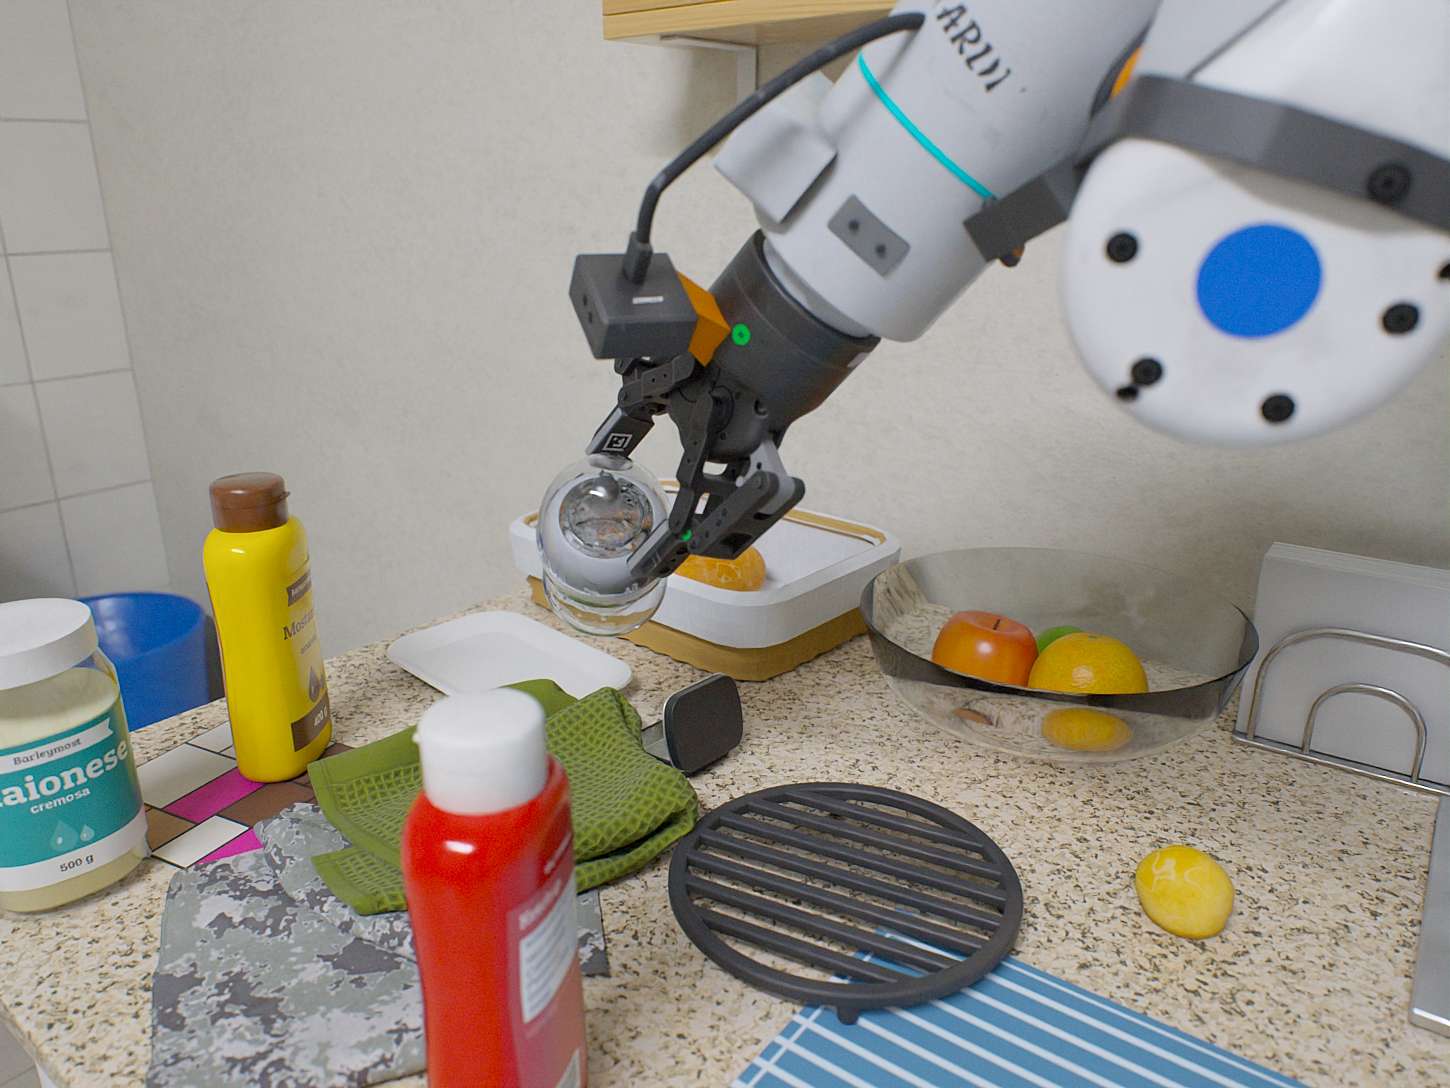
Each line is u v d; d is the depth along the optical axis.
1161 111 0.271
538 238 1.171
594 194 1.103
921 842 0.616
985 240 0.408
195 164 1.584
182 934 0.539
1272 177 0.266
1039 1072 0.456
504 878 0.352
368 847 0.584
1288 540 0.768
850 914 0.535
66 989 0.508
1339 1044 0.472
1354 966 0.518
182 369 1.774
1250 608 0.797
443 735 0.354
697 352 0.476
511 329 1.236
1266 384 0.286
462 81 1.184
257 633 0.641
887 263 0.426
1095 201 0.285
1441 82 0.250
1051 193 0.372
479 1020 0.368
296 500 1.646
